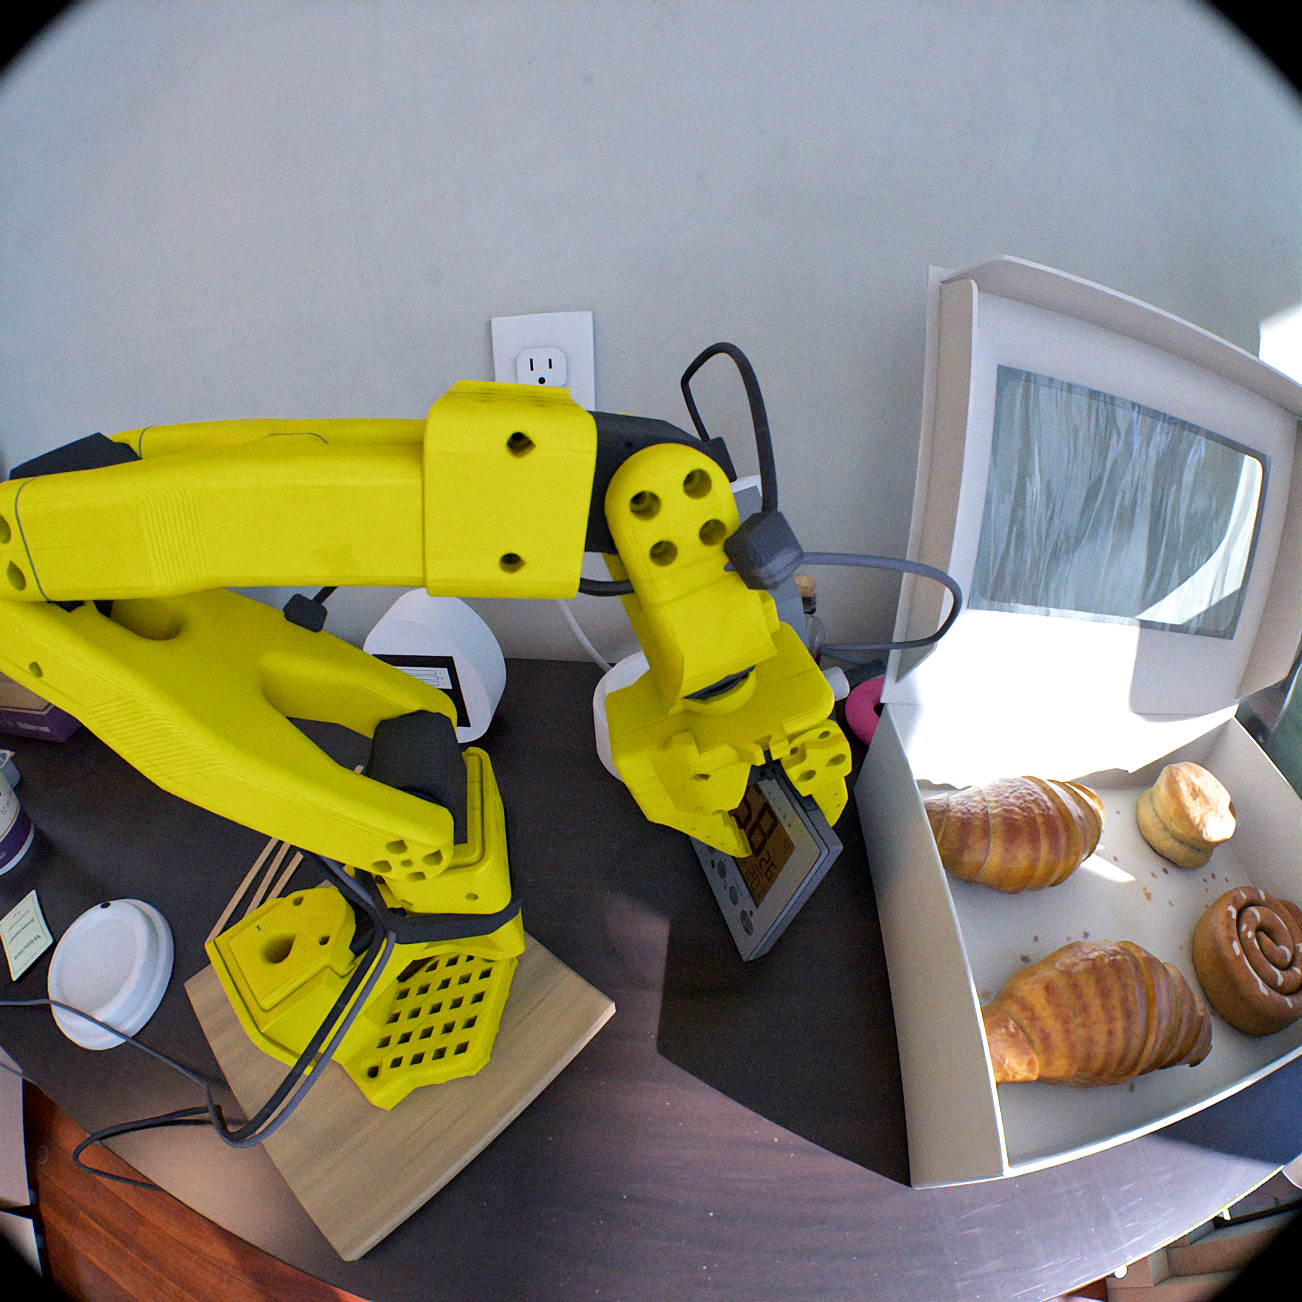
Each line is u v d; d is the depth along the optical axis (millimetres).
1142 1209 77
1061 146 180
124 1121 107
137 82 151
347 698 140
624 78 204
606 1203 126
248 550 73
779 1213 120
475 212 259
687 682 112
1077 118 164
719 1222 119
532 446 80
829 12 161
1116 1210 82
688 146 229
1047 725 252
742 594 102
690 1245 112
